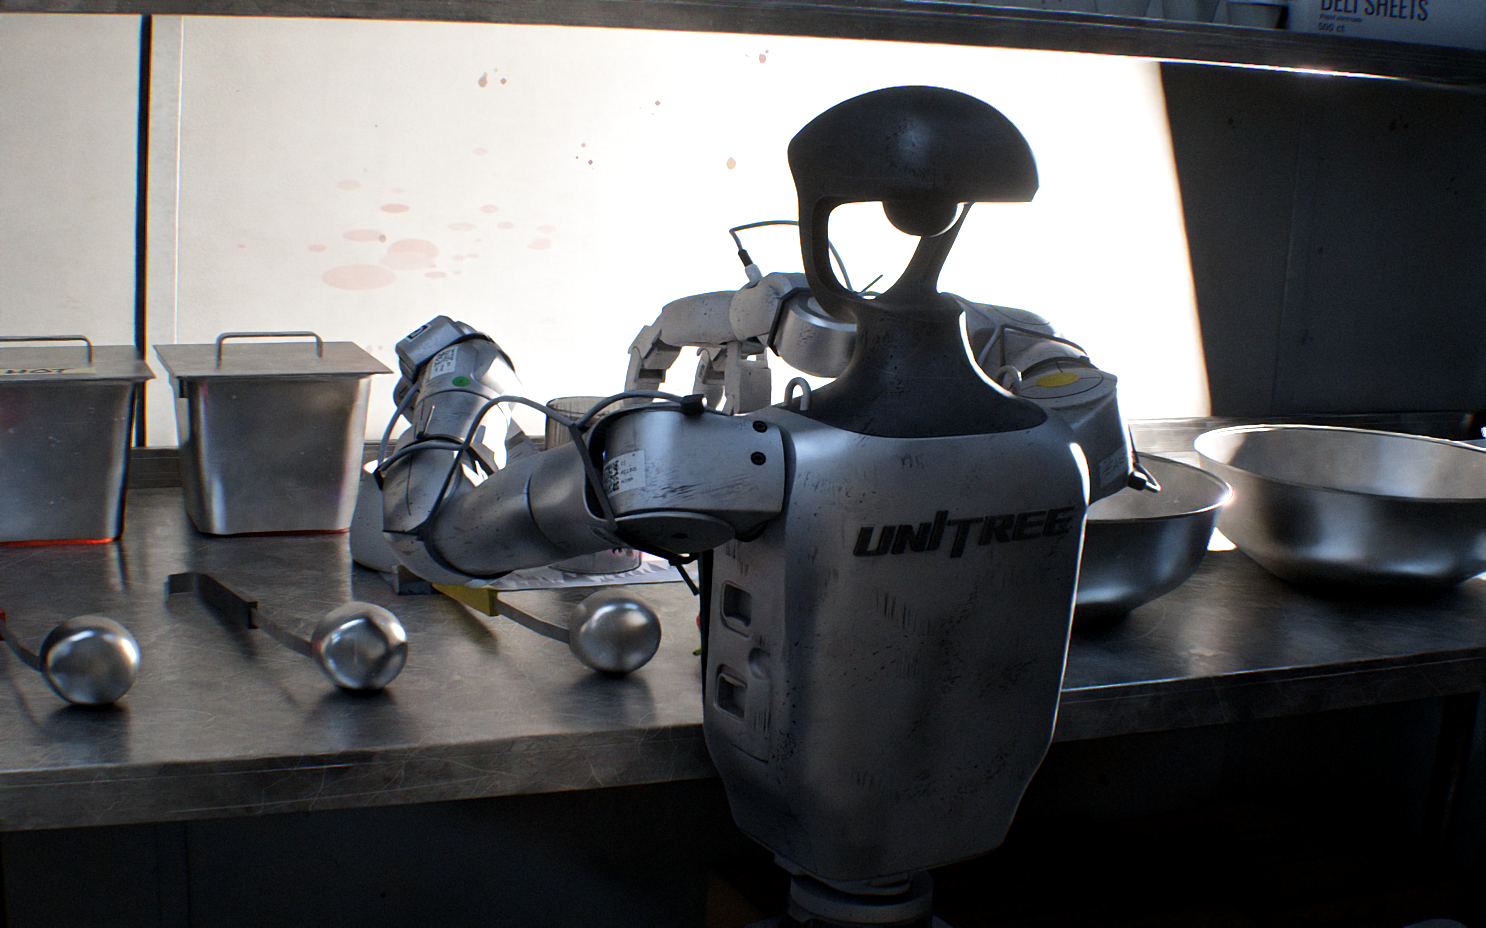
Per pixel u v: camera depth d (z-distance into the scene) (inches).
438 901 80.60
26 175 68.15
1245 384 89.63
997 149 42.39
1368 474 72.11
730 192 78.28
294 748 46.39
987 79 81.30
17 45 66.97
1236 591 64.67
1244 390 89.69
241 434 63.93
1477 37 77.36
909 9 66.01
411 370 52.80
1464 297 93.47
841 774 43.92
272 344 68.90
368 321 74.10
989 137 42.39
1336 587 64.42
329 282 73.20
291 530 65.58
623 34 75.18
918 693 44.32
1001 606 44.86
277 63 70.60
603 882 83.24
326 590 59.60
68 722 46.95
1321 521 62.28
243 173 71.07
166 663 51.88
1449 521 61.46
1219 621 61.07
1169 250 86.47
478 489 45.57
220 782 45.58
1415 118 89.98
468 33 72.96
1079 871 75.65
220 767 45.49
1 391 60.55
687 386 79.50
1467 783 101.19
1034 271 84.17
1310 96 87.35
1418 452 71.39
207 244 71.18
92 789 44.45
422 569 46.93
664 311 58.06
